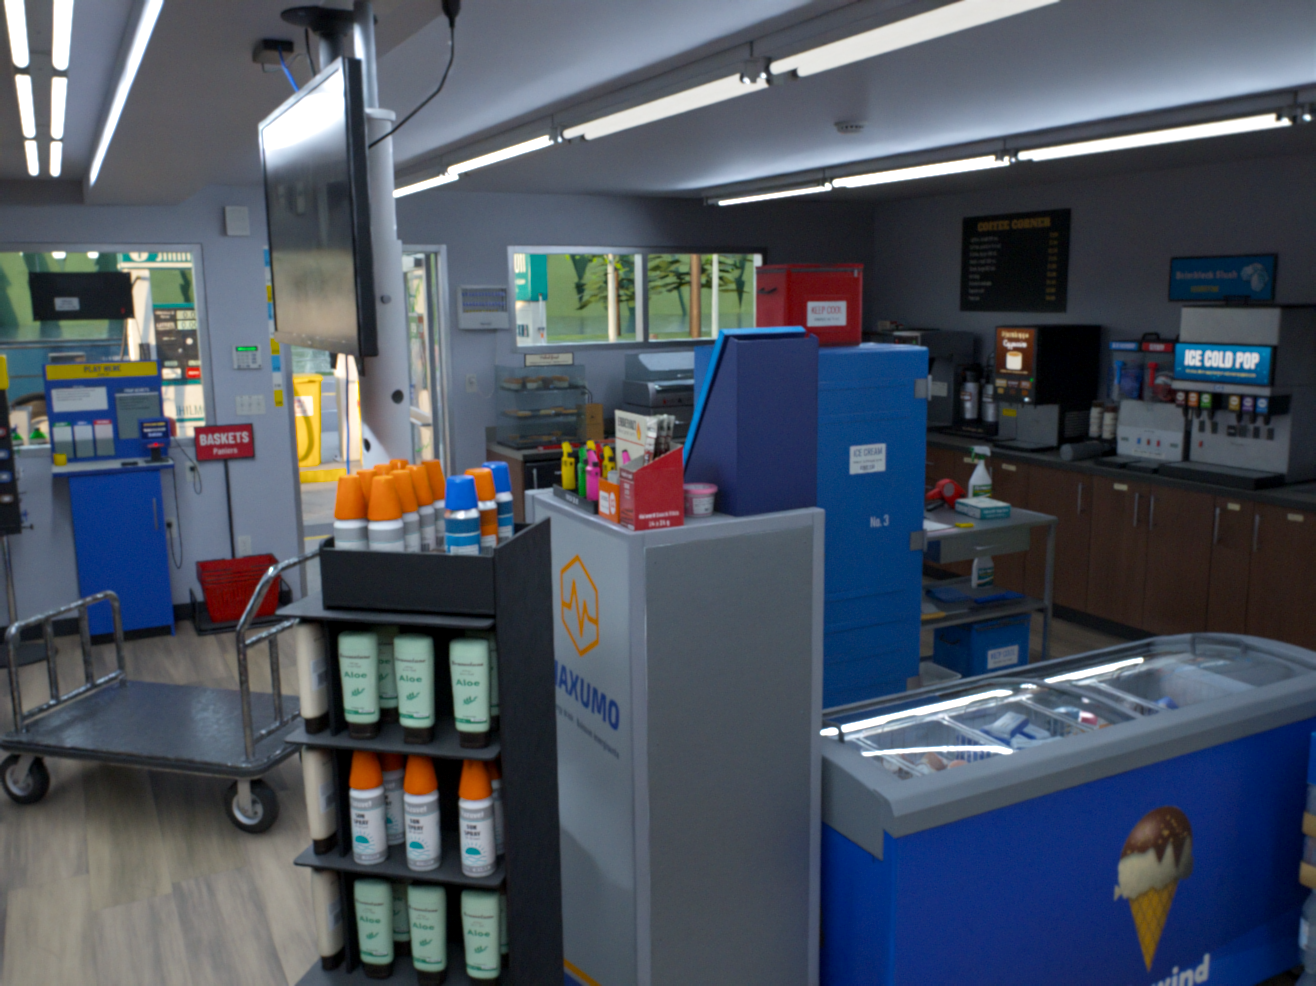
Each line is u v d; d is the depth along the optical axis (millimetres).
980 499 5018
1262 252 5775
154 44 2259
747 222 7945
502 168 5726
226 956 3234
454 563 1692
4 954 3259
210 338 6447
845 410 4117
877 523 4263
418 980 1837
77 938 3335
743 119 4185
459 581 1695
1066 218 6842
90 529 6001
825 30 2585
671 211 7662
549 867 1953
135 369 6273
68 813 4145
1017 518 4876
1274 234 5710
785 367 2188
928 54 3059
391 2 1926
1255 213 5789
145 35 2225
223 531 6635
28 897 3567
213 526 6605
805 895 2370
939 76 3382
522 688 1795
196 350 10971
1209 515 5419
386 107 3806
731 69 2993
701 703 2178
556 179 6325
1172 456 5804
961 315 7725
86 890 3605
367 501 1789
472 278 7097
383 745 1758
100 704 4421
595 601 2214
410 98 3637
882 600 4330
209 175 4717
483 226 7080
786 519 2207
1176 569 5610
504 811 1749
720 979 2299
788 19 2639
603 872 2305
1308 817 2705
